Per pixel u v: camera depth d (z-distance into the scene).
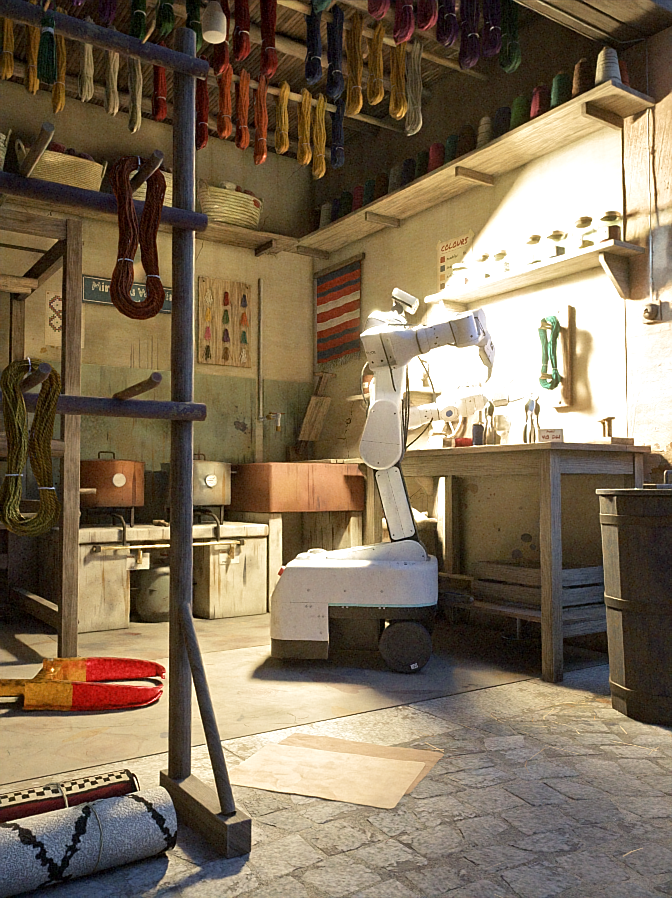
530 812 1.554
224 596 3.854
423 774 1.755
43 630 3.543
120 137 4.234
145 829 1.320
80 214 4.061
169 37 3.544
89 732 2.064
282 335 4.758
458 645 3.191
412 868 1.329
